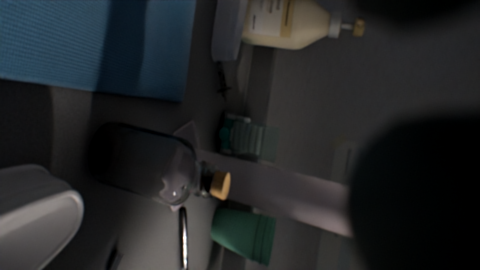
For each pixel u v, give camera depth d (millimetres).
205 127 409
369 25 550
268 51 587
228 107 501
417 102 521
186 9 279
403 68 530
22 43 142
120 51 211
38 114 161
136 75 231
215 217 503
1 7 130
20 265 133
